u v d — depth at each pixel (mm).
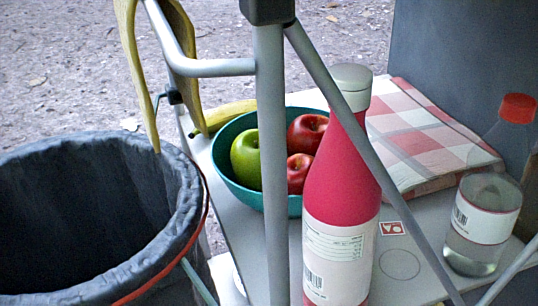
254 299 515
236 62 249
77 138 625
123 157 650
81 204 696
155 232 767
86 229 716
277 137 278
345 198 386
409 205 636
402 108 807
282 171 295
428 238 588
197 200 533
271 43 242
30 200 621
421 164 658
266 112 267
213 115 747
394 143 700
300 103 820
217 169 571
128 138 626
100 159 642
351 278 443
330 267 433
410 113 795
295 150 618
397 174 650
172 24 406
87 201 699
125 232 737
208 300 454
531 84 619
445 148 693
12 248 640
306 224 424
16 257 651
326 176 385
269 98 261
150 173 643
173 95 773
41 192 630
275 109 266
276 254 339
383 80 889
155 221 725
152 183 653
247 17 231
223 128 642
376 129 739
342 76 344
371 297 518
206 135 410
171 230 495
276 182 298
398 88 866
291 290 525
